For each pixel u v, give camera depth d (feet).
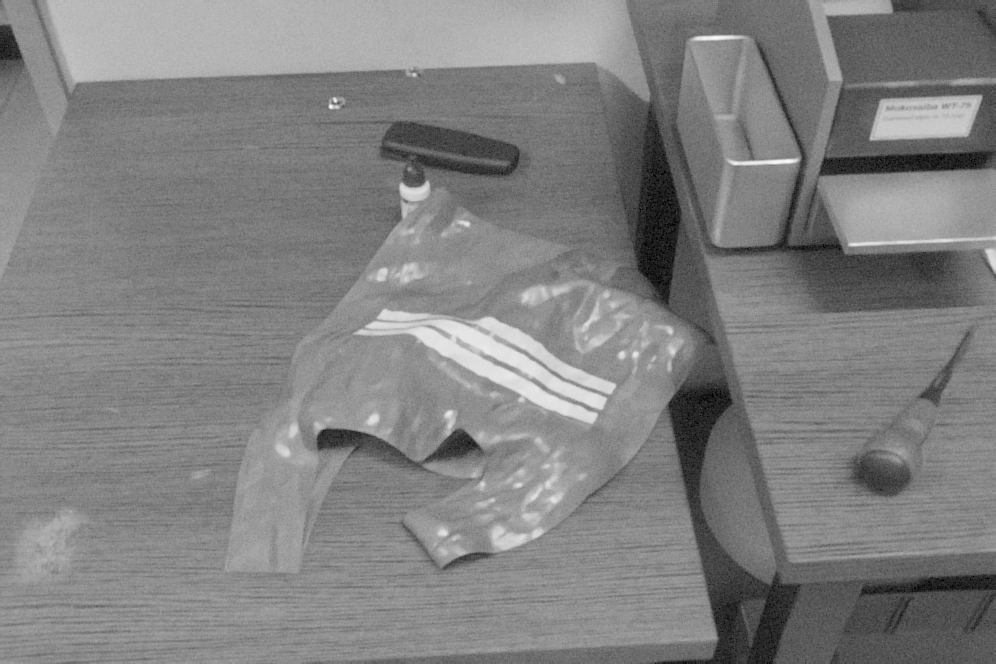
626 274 3.330
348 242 3.481
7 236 7.532
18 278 3.383
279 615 2.563
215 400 3.027
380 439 2.924
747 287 2.842
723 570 4.880
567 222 3.535
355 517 2.752
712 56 3.119
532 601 2.581
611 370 3.071
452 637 2.519
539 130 3.886
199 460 2.883
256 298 3.308
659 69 3.558
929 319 2.753
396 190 3.661
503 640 2.512
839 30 2.694
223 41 4.091
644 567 2.641
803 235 2.860
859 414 2.542
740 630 4.416
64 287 3.352
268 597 2.597
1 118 8.511
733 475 4.940
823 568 2.296
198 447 2.913
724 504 4.831
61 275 3.390
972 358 2.659
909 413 2.432
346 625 2.543
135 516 2.762
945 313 2.767
